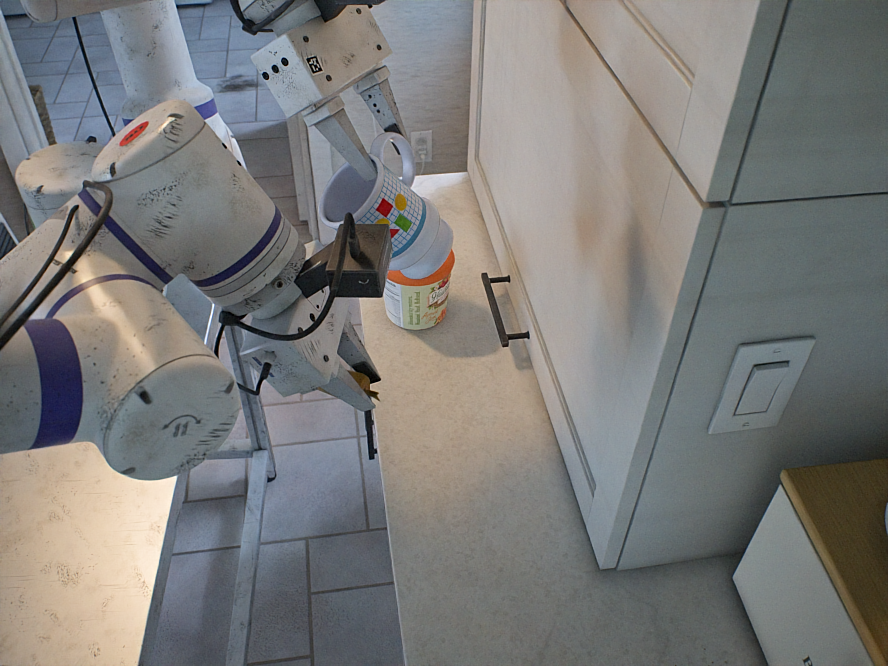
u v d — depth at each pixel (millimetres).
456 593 890
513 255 1230
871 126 540
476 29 1301
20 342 489
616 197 762
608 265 804
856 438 804
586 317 894
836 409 763
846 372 725
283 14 750
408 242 818
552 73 929
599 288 839
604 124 751
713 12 523
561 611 876
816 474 764
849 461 832
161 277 645
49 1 754
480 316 1226
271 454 2062
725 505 851
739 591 882
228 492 2078
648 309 689
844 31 487
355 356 827
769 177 556
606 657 839
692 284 619
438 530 949
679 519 856
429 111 2581
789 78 504
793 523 755
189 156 616
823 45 492
